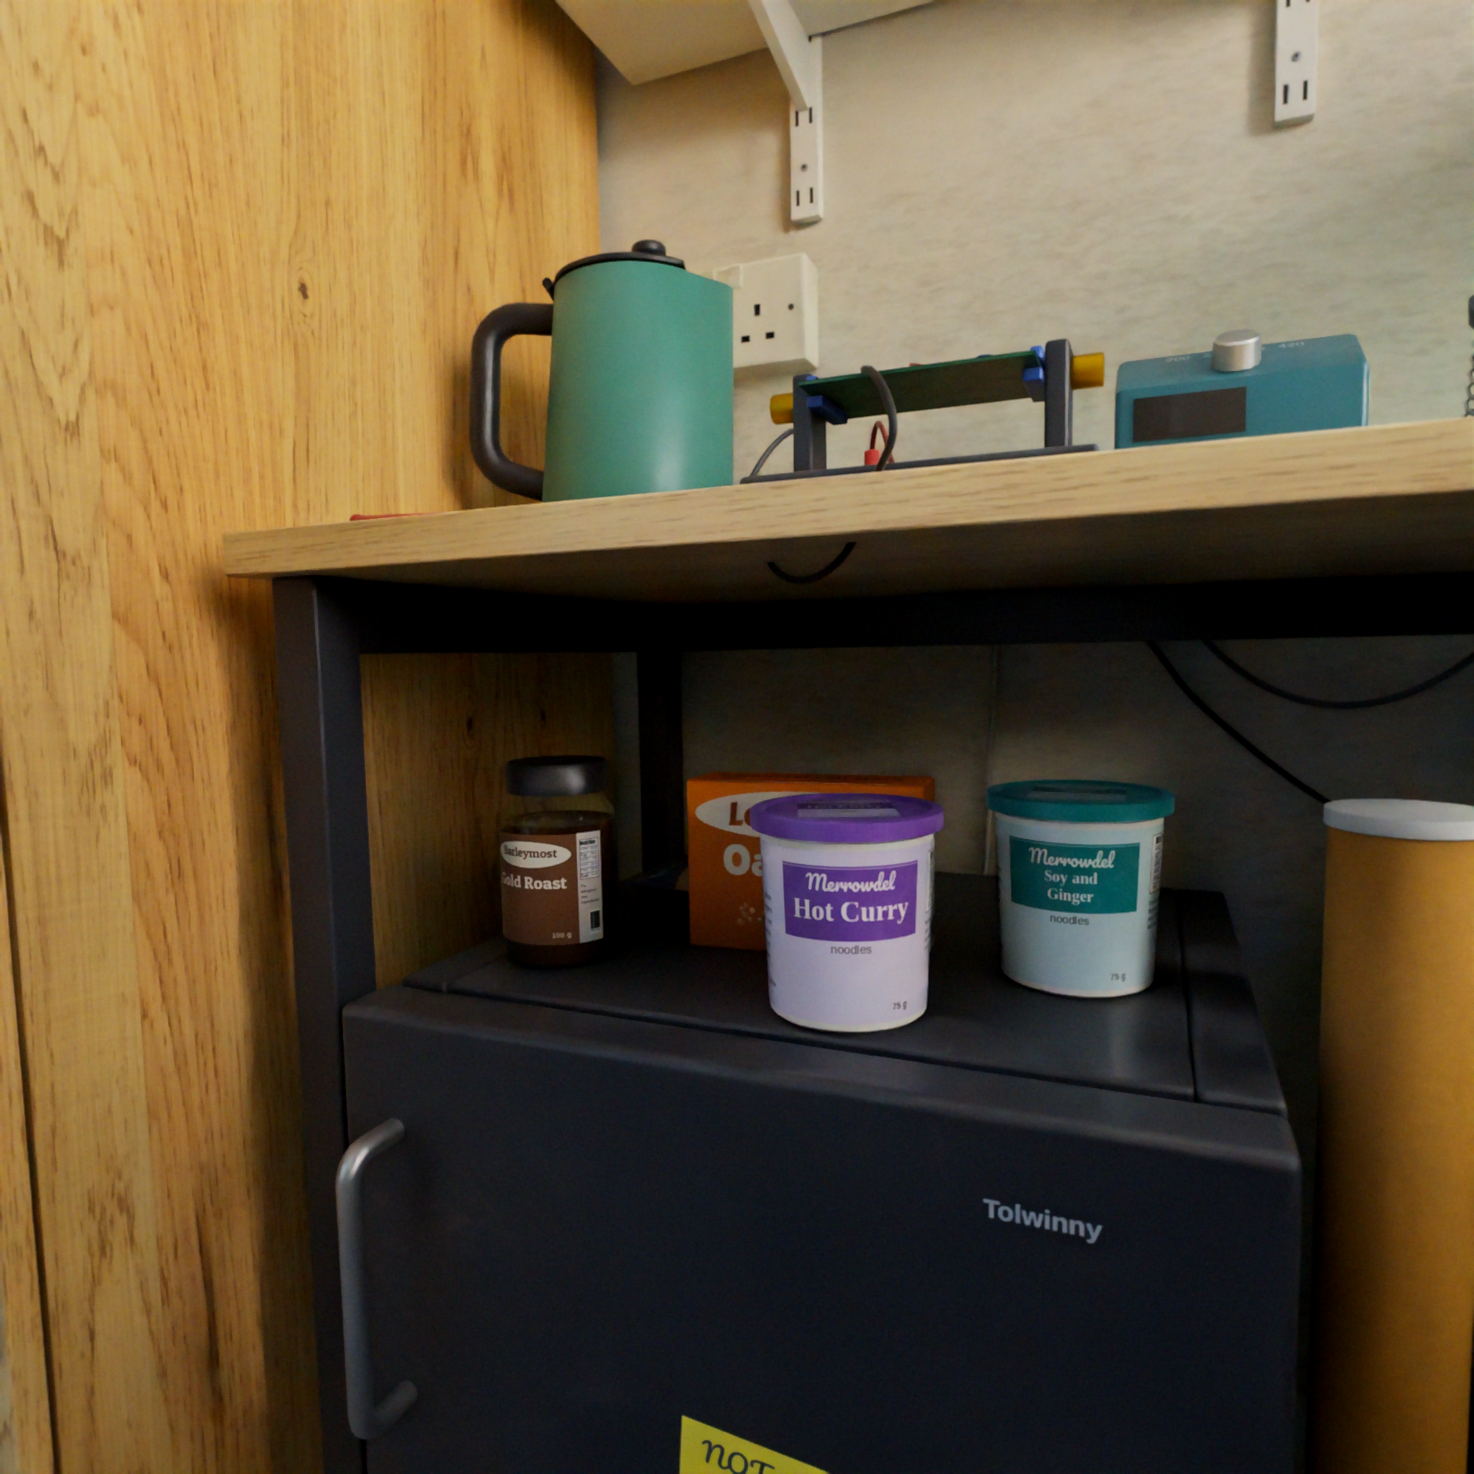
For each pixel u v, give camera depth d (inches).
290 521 22.77
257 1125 22.20
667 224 34.88
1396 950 16.26
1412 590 25.23
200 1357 20.95
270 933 22.44
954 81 30.68
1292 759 28.63
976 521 13.74
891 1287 15.45
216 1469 21.36
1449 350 26.33
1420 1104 16.28
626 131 35.20
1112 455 12.98
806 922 17.42
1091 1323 14.27
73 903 18.31
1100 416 29.86
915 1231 15.21
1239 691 29.02
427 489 27.04
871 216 32.05
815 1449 16.23
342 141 24.02
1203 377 18.85
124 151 18.97
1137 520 13.58
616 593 26.93
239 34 21.29
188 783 20.46
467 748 28.82
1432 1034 16.14
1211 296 28.42
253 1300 22.18
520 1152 18.12
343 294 24.13
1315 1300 18.03
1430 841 15.90
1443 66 25.86
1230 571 23.13
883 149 31.71
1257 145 27.66
